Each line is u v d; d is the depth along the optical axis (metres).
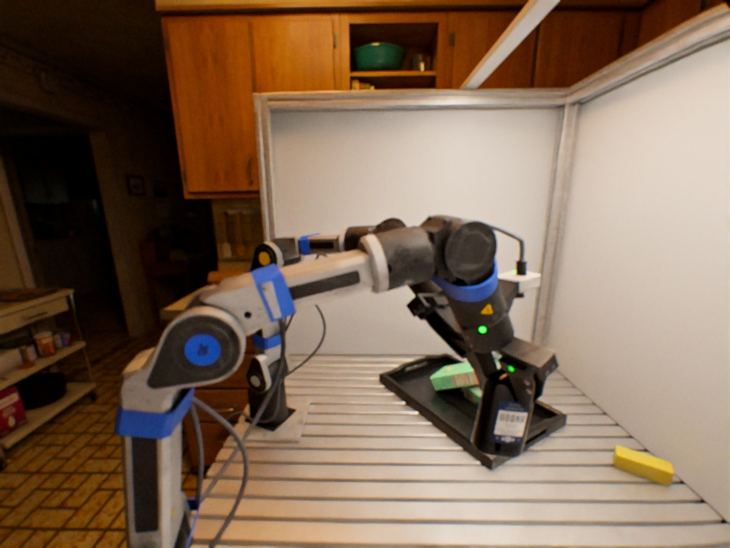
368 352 1.143
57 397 2.064
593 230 0.848
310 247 0.608
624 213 0.744
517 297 0.390
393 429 0.763
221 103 1.436
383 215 1.022
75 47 2.238
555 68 1.395
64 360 2.917
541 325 1.057
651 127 0.669
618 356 0.764
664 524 0.531
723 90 0.526
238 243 1.908
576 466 0.654
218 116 1.450
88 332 3.565
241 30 1.364
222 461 0.677
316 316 1.115
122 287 3.276
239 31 1.365
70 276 4.761
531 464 0.656
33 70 2.270
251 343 1.413
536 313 1.073
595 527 0.522
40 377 2.048
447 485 0.607
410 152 0.972
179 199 4.179
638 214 0.705
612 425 0.769
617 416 0.767
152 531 0.308
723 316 0.534
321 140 0.971
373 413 0.827
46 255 4.392
